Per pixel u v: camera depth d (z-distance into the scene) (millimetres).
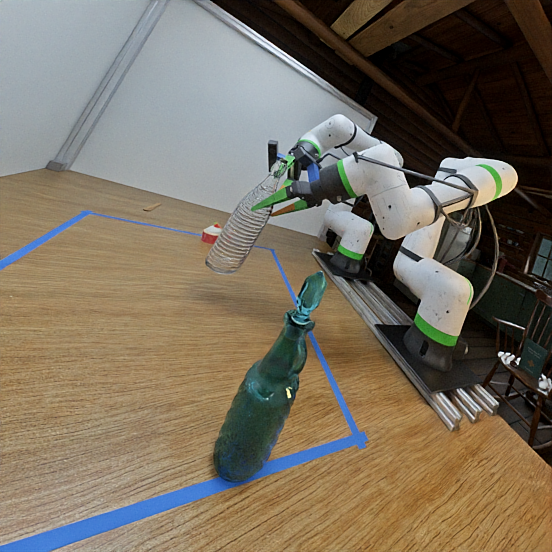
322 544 285
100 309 461
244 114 1383
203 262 774
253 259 945
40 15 621
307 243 1466
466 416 590
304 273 1018
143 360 403
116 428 308
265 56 1401
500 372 2685
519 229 4815
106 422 310
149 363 402
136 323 464
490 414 628
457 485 418
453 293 698
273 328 610
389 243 4528
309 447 380
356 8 1564
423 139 4036
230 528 268
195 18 1209
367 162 564
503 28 2423
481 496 417
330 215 1290
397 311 967
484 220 5330
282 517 293
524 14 1045
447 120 4295
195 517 265
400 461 418
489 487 439
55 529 224
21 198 701
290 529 286
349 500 336
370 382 569
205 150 1305
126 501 256
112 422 312
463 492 411
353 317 831
